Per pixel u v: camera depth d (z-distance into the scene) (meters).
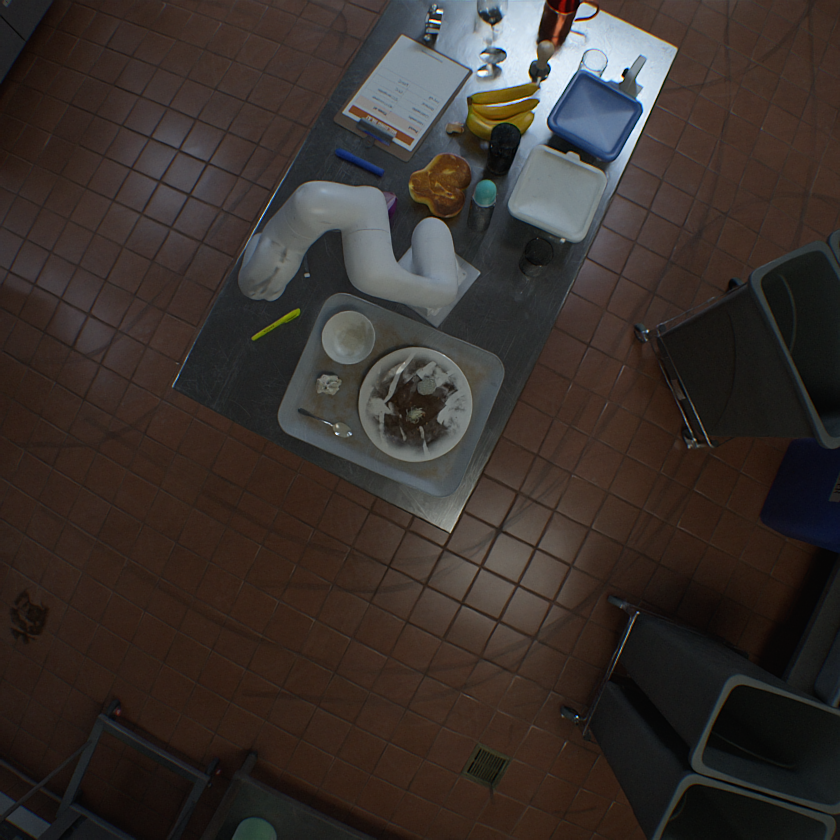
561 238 1.325
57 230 2.276
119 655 2.179
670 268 2.227
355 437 1.305
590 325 2.219
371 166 1.324
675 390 2.046
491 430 1.304
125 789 2.148
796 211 2.233
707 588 2.160
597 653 2.153
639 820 1.396
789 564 2.156
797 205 2.234
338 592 2.181
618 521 2.178
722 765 1.328
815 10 2.283
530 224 1.328
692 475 2.182
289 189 1.341
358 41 2.299
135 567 2.196
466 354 1.308
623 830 2.110
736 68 2.271
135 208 2.274
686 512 2.176
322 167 1.343
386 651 2.165
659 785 1.378
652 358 2.209
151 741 2.158
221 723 2.159
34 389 2.241
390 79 1.348
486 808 2.126
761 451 2.182
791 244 2.227
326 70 2.293
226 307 1.328
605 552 2.173
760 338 1.422
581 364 2.212
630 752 1.601
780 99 2.260
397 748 2.144
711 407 1.866
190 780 1.988
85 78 2.315
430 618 2.170
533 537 2.180
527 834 2.116
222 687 2.166
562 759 2.132
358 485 1.303
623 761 1.616
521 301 1.319
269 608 2.181
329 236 1.333
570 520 2.182
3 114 2.314
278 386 1.317
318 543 2.191
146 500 2.209
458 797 2.129
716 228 2.232
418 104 1.344
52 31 2.332
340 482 2.202
